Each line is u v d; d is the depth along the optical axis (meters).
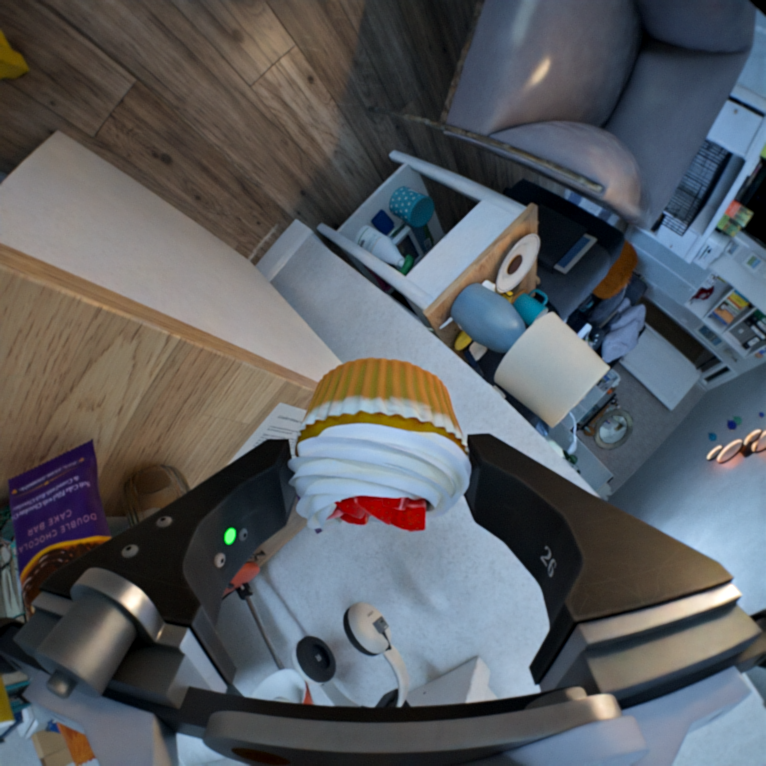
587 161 0.439
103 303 0.151
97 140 0.456
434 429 0.094
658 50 0.415
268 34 0.468
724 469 1.910
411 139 0.884
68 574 0.054
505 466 0.092
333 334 0.774
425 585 0.577
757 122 0.835
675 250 2.286
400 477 0.090
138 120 0.477
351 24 0.521
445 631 0.542
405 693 0.388
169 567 0.060
